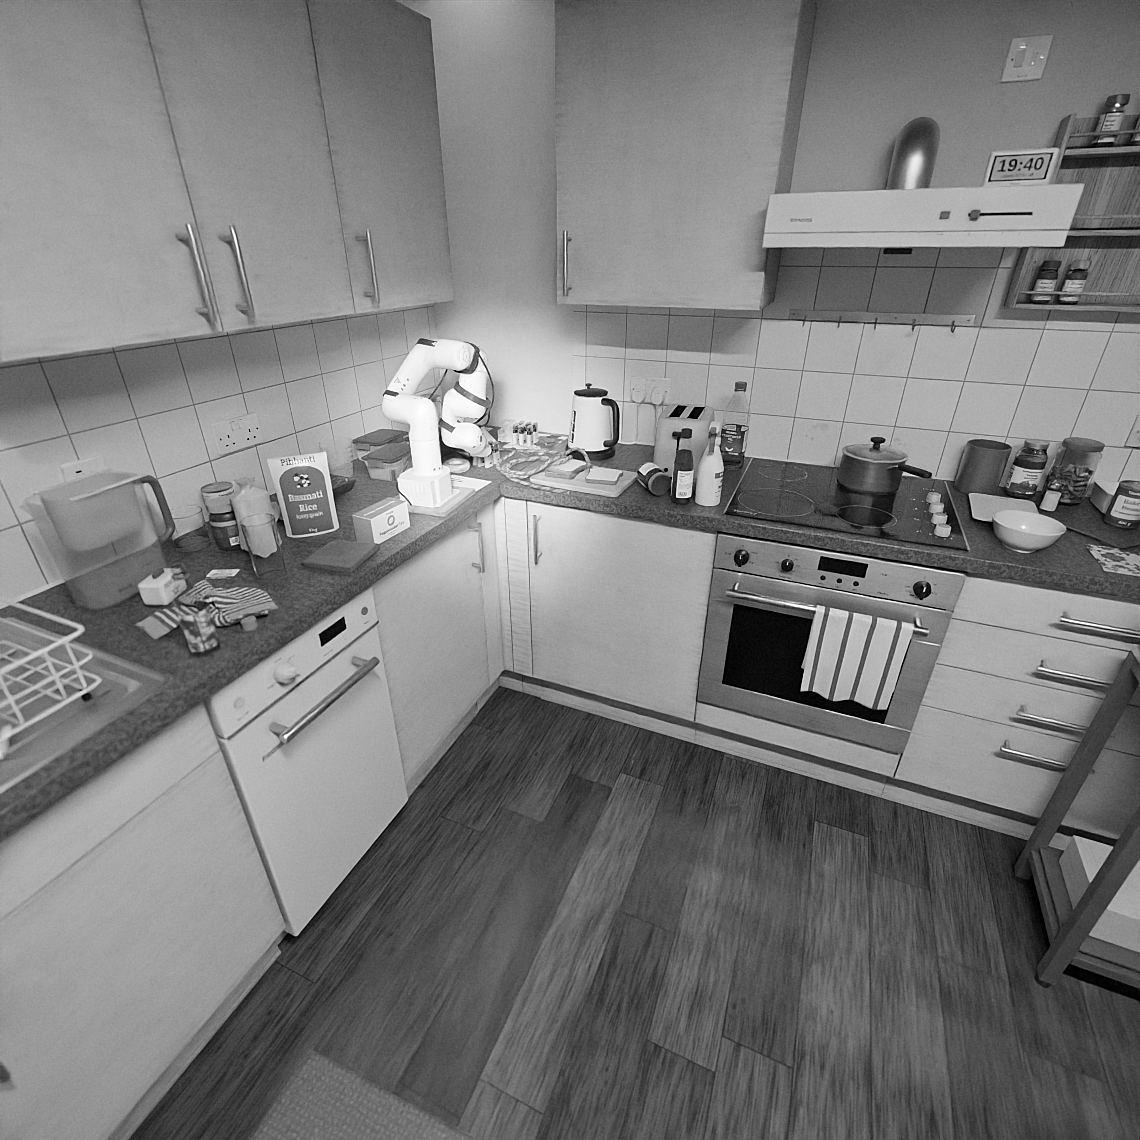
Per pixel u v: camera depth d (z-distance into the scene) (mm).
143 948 1069
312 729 1347
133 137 1030
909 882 1661
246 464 1715
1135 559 1412
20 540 1253
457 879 1674
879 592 1548
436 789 1951
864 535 1535
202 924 1180
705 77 1448
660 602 1856
